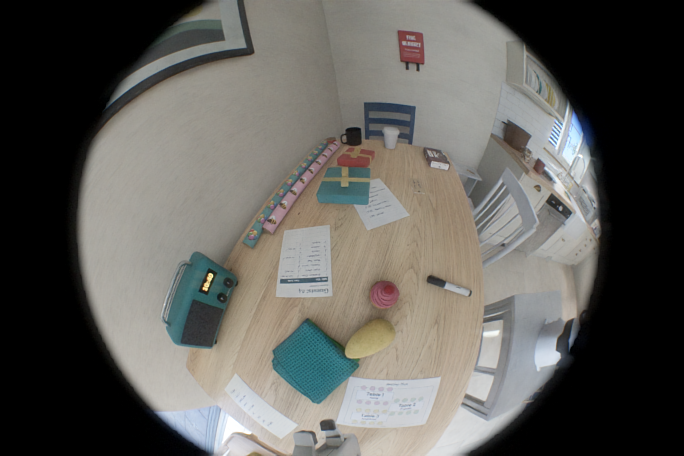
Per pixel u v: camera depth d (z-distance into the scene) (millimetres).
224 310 293
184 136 204
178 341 128
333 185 404
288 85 481
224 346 244
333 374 200
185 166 242
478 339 182
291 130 631
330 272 360
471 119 682
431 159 560
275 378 204
